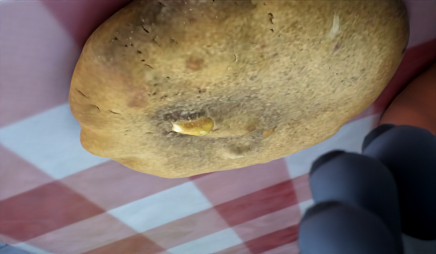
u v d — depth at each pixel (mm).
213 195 203
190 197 198
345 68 119
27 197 161
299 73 114
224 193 205
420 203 57
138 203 189
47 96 119
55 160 145
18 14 95
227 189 202
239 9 94
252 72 109
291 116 133
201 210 214
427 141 56
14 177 147
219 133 128
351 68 120
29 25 98
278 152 150
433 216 58
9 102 117
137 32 95
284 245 307
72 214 182
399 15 115
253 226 255
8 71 108
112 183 169
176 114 117
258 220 249
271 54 106
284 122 135
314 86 121
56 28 101
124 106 108
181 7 93
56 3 95
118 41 96
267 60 107
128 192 178
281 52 106
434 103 151
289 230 281
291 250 324
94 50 97
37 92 117
